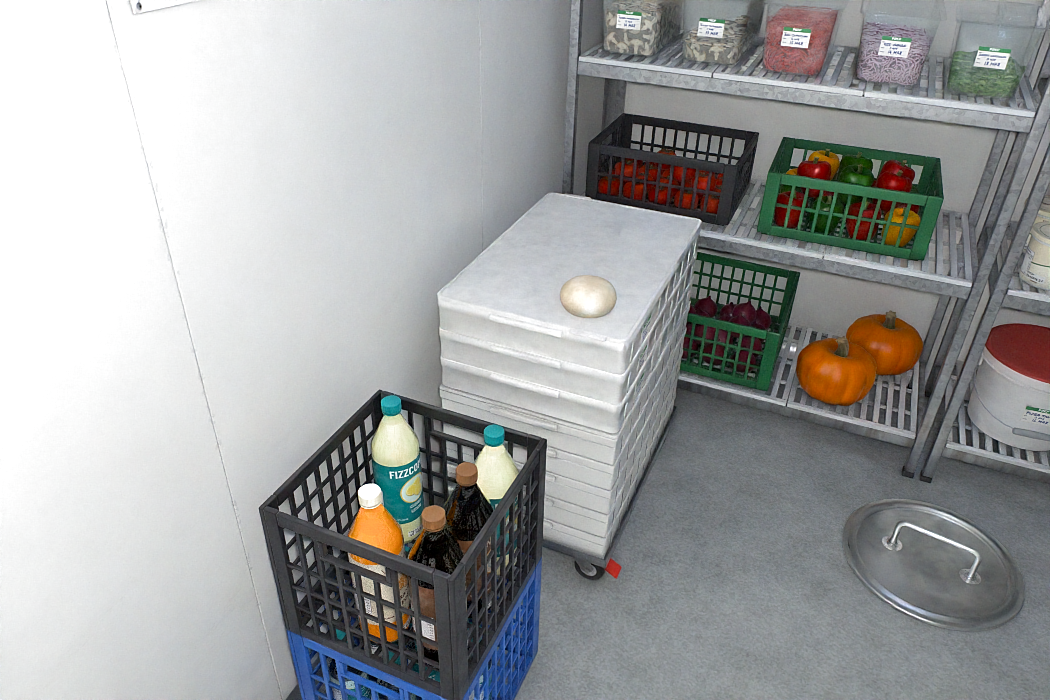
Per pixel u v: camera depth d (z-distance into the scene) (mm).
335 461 1499
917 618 1770
